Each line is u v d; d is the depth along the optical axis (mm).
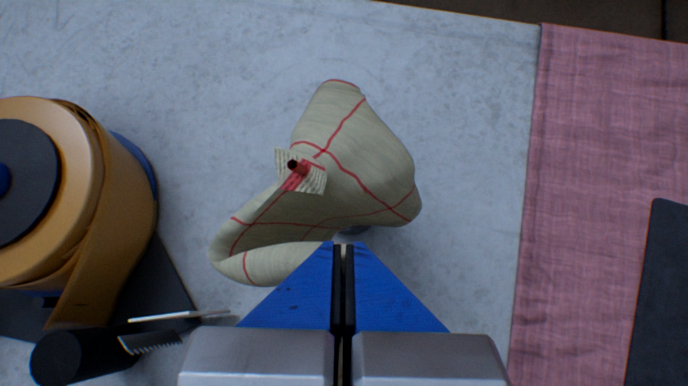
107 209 215
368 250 96
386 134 151
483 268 240
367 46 289
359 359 63
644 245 237
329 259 92
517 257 241
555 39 277
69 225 199
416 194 171
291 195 148
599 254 237
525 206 248
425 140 265
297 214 168
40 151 207
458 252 243
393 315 76
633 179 249
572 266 236
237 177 265
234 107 280
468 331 230
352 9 298
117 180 224
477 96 273
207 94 284
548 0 1164
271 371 60
